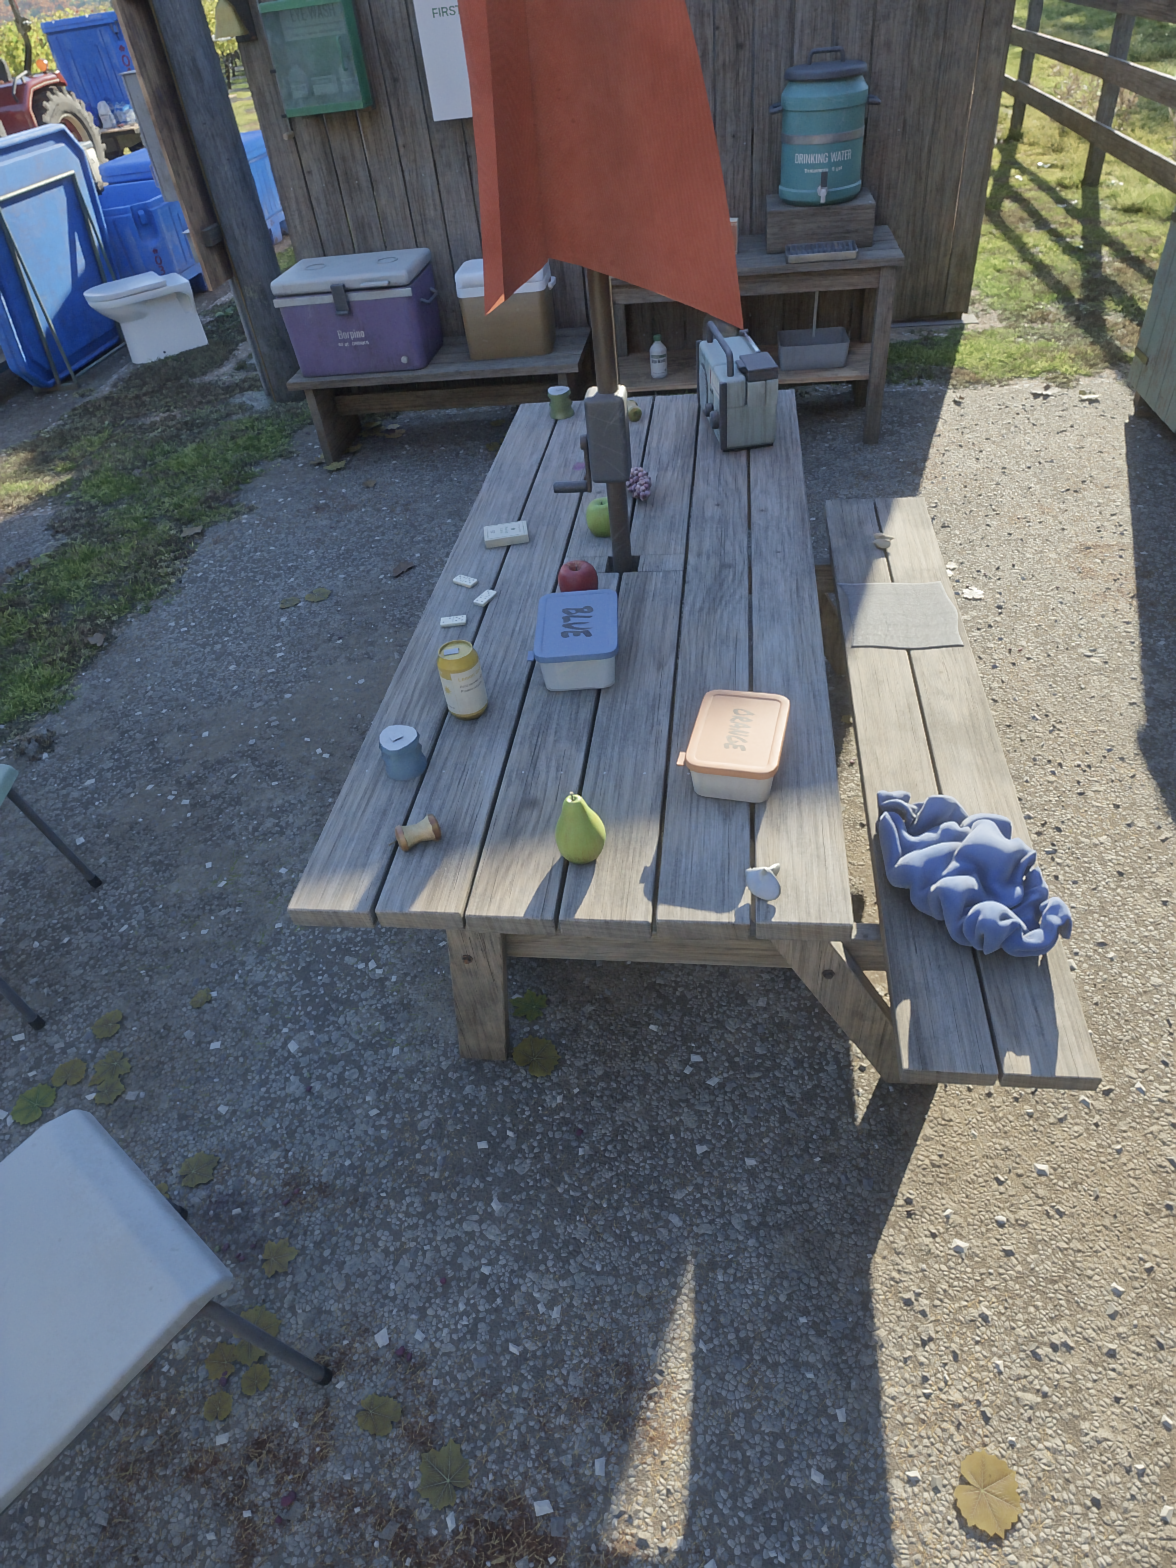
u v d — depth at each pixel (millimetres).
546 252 1359
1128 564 2993
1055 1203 1564
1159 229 5728
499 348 3894
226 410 4949
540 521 1996
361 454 4327
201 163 4242
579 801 1194
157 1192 1313
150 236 6486
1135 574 2946
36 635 3354
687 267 1253
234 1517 1351
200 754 2741
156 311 5724
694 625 1639
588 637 1504
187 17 3873
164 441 4722
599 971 2019
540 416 2447
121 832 2518
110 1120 1866
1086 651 2677
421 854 1287
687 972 1994
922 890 1483
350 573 3473
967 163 4404
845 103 3197
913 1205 1588
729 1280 1530
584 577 1691
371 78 3595
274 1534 1331
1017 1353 1407
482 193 1449
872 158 3575
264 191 7879
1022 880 1474
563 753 1416
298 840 2423
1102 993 1852
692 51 1093
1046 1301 1456
